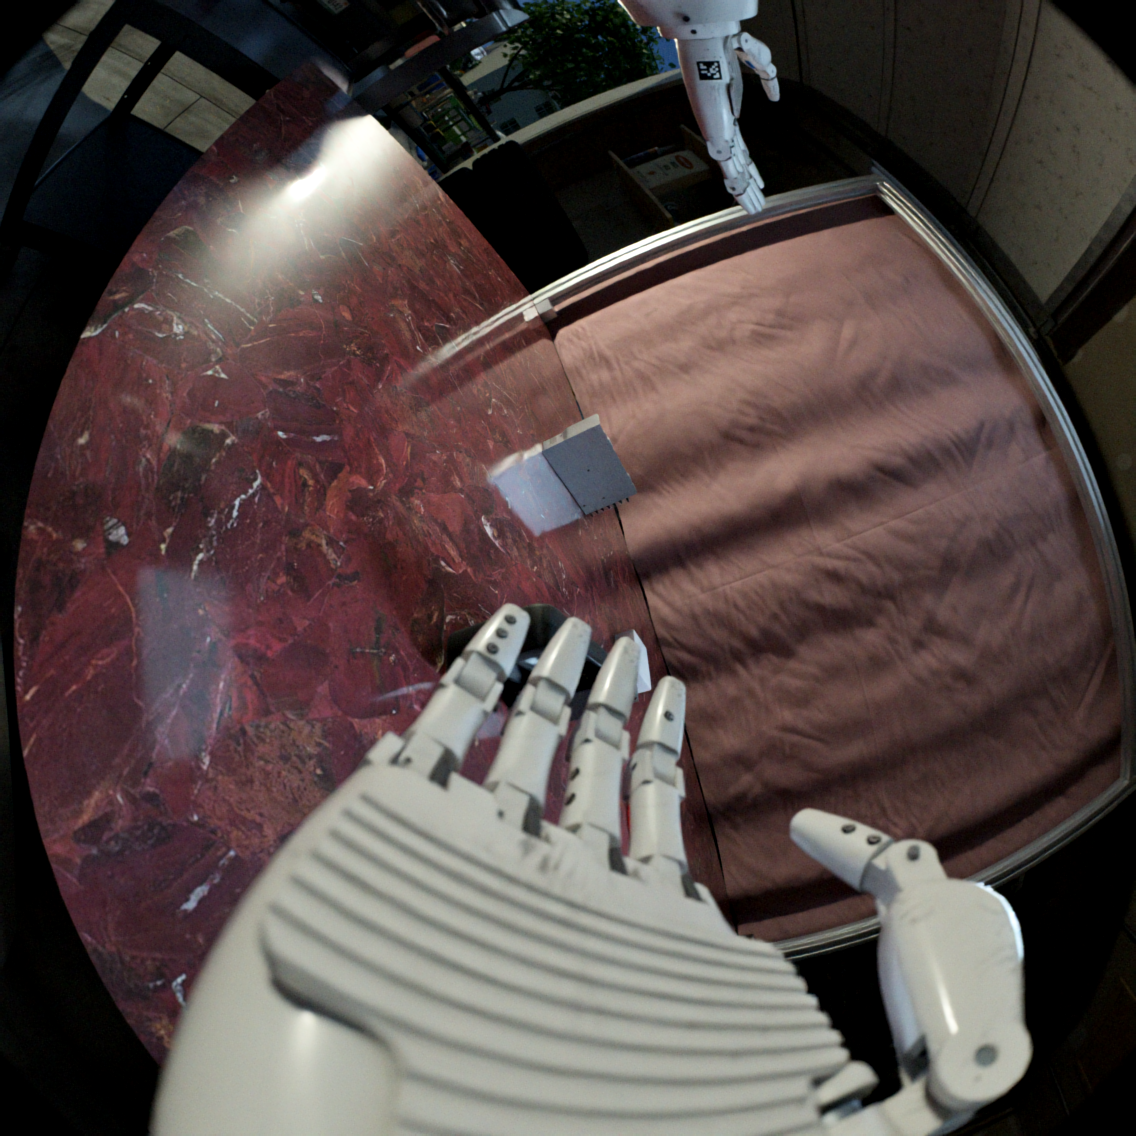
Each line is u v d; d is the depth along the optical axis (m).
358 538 0.197
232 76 0.191
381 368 0.259
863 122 0.786
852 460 0.649
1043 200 0.323
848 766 0.605
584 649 0.132
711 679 0.743
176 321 0.113
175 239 0.107
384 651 0.189
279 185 0.182
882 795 0.577
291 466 0.168
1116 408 0.474
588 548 0.559
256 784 0.107
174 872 0.066
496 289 0.628
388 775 0.056
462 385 0.373
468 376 0.393
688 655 0.751
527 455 0.470
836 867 0.069
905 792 0.557
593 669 0.246
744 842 0.671
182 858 0.071
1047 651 0.447
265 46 0.207
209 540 0.121
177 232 0.107
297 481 0.170
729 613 0.723
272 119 0.170
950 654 0.552
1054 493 0.454
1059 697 0.423
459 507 0.299
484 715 0.097
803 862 0.603
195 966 0.053
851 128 0.948
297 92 0.202
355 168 0.292
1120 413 0.462
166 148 0.385
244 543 0.136
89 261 0.308
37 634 0.053
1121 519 0.577
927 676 0.565
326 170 0.241
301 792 0.121
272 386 0.166
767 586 0.700
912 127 0.594
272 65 0.236
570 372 0.901
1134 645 0.293
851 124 0.856
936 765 0.539
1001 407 0.512
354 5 0.814
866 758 0.593
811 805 0.633
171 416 0.111
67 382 0.066
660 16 0.093
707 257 0.809
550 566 0.417
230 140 0.131
